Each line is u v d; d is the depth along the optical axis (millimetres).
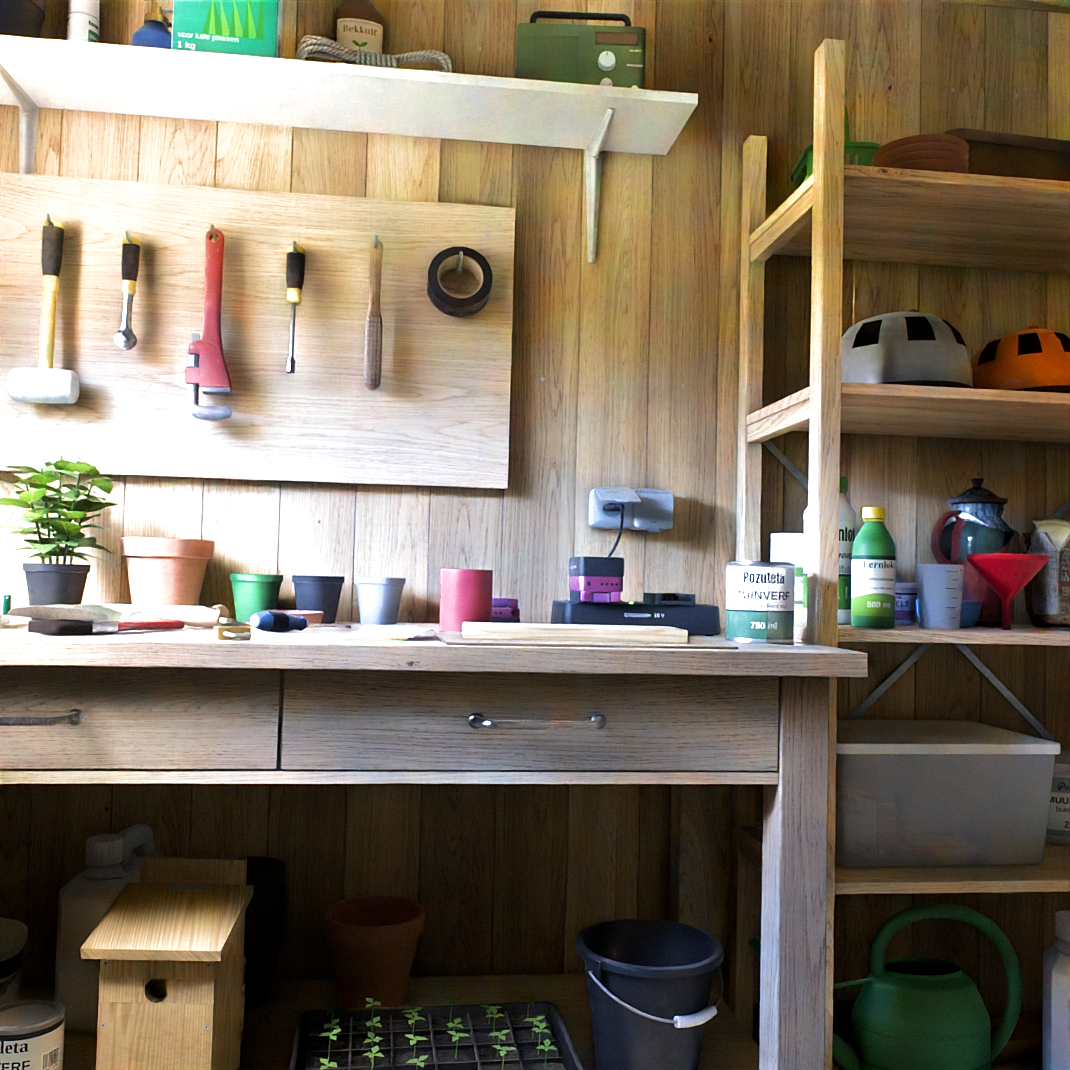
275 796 1844
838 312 1585
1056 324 2065
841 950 1961
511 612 1720
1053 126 2081
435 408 1876
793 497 1984
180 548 1679
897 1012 1676
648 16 1985
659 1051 1427
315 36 1742
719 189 1989
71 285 1806
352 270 1867
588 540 1932
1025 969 2005
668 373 1963
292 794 1848
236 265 1842
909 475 2015
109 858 1615
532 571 1916
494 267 1899
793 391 1992
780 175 2006
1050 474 2051
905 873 1613
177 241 1831
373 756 1309
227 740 1287
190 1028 1353
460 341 1886
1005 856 1732
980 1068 1681
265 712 1294
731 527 1967
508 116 1827
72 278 1806
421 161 1920
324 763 1301
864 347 1692
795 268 2002
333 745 1303
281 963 1834
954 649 2012
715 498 1967
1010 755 1900
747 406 1930
